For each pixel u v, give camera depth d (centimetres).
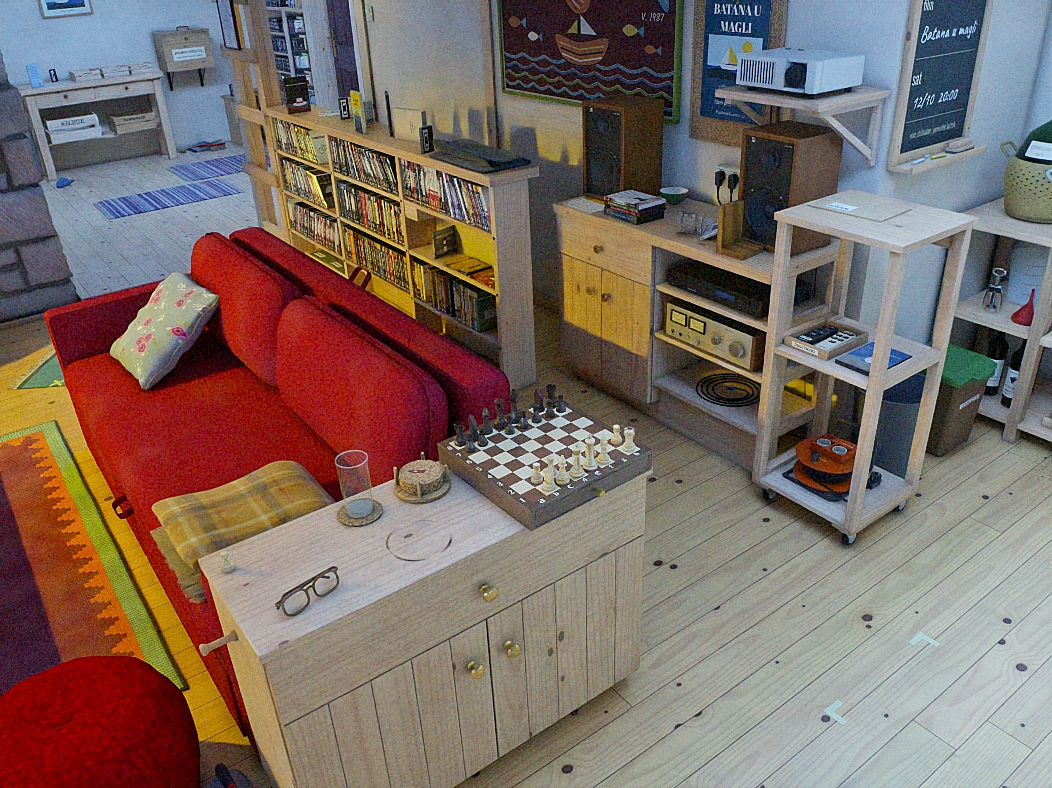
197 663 235.8
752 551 269.4
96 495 311.8
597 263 333.0
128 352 297.8
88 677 187.6
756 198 279.1
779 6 282.0
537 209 431.9
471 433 191.0
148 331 298.7
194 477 242.6
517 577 176.4
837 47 270.7
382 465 214.3
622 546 194.8
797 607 246.3
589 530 185.2
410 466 184.8
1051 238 282.7
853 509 256.9
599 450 185.6
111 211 638.3
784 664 227.3
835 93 256.8
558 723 213.3
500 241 337.2
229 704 208.8
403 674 166.5
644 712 215.2
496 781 199.1
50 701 182.1
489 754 193.3
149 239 572.2
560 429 194.1
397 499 181.3
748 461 307.9
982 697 214.2
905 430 285.8
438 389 211.2
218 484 238.9
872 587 252.3
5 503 308.2
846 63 249.4
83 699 182.4
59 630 248.3
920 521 279.1
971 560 260.8
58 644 243.1
